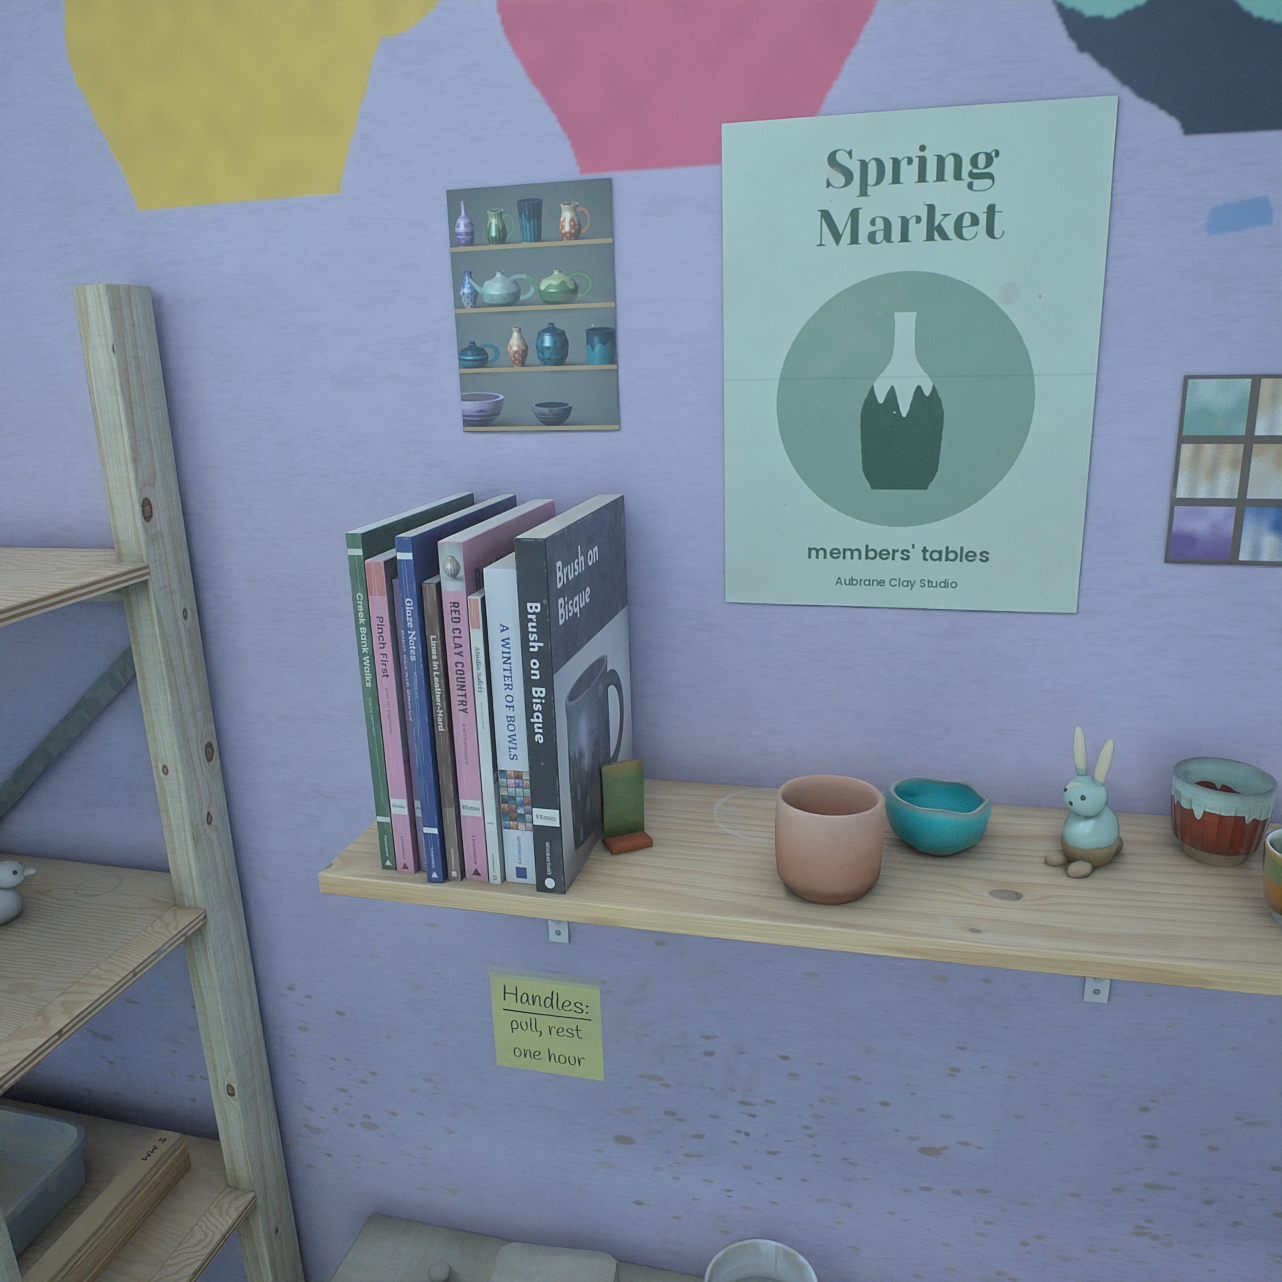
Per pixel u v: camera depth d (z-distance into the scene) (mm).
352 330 962
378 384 971
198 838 1091
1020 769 922
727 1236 1151
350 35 887
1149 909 754
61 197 998
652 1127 1134
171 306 1001
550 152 874
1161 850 839
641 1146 1145
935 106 794
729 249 859
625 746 964
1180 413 809
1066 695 894
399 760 813
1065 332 814
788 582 925
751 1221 1137
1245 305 779
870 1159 1076
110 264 1005
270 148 932
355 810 1113
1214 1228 1001
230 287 981
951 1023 1009
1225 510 821
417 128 896
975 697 914
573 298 902
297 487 1022
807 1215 1116
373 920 1149
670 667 978
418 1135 1222
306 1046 1227
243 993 1178
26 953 1030
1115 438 828
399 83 889
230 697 1112
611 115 853
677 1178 1145
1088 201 784
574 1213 1197
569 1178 1183
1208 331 791
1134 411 819
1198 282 783
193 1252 1128
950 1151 1049
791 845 768
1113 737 894
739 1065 1083
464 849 822
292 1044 1232
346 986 1185
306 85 908
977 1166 1047
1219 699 864
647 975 1080
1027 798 928
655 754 1007
